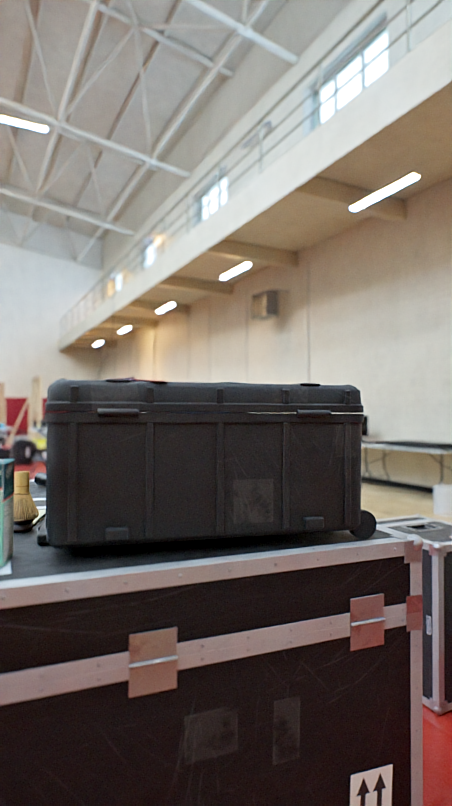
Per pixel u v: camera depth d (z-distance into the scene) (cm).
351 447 101.9
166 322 1794.7
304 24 1067.1
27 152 1920.9
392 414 828.6
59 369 2593.4
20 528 109.0
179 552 94.2
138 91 1493.7
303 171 682.3
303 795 93.2
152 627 83.1
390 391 833.3
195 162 1581.2
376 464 859.4
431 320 761.1
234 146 880.1
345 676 97.2
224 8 1170.2
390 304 836.1
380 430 852.2
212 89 1442.3
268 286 1181.0
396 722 101.6
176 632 84.2
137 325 1841.1
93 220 2071.5
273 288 1161.3
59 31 1306.8
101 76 1451.9
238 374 1306.7
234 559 89.4
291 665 92.8
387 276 843.1
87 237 2671.7
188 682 85.2
